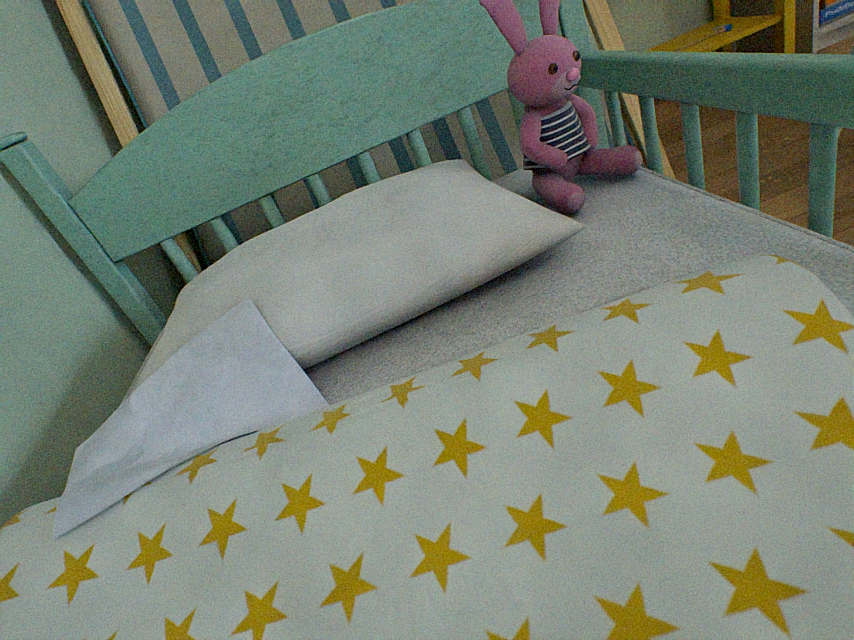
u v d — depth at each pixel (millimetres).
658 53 501
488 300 442
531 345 301
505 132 913
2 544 315
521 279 451
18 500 475
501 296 440
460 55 644
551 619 204
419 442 280
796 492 209
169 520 298
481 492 256
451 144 915
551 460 255
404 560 245
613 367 270
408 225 449
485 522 245
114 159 636
